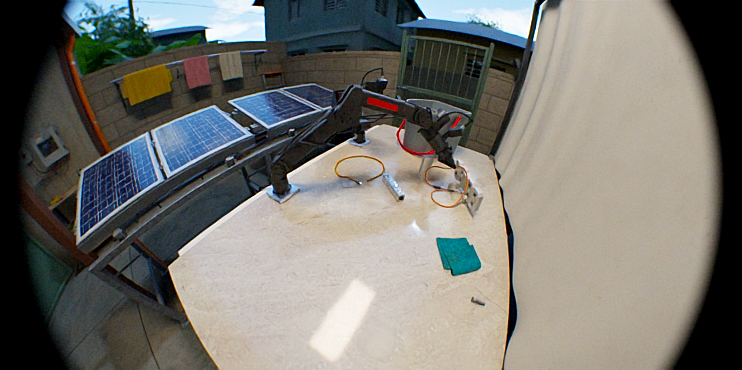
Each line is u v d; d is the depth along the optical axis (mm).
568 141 290
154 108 1133
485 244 456
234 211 495
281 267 370
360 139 916
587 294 126
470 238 475
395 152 902
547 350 132
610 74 125
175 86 1273
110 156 386
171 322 581
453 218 541
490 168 865
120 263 671
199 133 760
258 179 1968
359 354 241
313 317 290
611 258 109
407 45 1640
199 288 277
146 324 471
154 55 847
